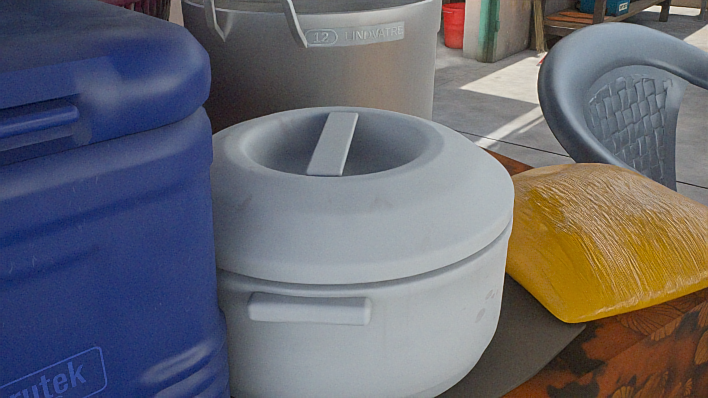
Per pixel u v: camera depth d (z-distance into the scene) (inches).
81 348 12.27
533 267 22.01
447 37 176.34
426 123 19.84
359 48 27.46
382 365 16.16
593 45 40.40
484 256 16.51
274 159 19.95
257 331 15.96
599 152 32.80
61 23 12.79
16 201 10.48
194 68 11.88
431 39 30.49
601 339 20.33
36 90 10.22
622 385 20.55
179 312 13.35
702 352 23.51
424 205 15.91
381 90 28.81
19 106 10.10
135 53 11.16
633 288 21.21
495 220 16.65
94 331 12.33
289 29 26.78
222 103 29.61
